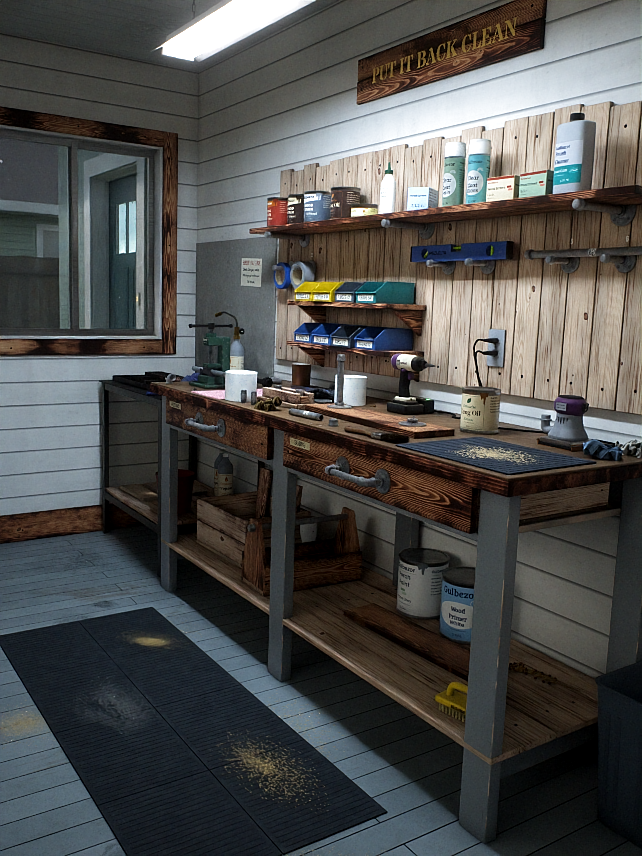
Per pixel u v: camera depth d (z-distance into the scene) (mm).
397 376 2922
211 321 4186
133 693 2504
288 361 3589
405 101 2834
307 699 2517
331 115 3213
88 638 2894
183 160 4207
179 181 4211
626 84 2099
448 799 2030
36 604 3204
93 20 3453
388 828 1909
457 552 2735
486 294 2532
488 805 1849
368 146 3024
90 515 4187
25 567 3629
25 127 3744
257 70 3680
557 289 2298
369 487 2128
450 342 2681
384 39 2912
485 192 2405
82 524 4170
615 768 1895
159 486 3509
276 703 2485
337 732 2329
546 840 1884
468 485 1787
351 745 2263
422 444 2039
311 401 2686
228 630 3020
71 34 3650
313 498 3476
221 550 3191
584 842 1882
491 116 2499
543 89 2325
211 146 4107
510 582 1780
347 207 2948
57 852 1786
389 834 1887
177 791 2016
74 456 4110
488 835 1864
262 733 2300
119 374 4180
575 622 2332
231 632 3003
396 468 2028
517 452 1968
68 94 3843
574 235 2239
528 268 2383
